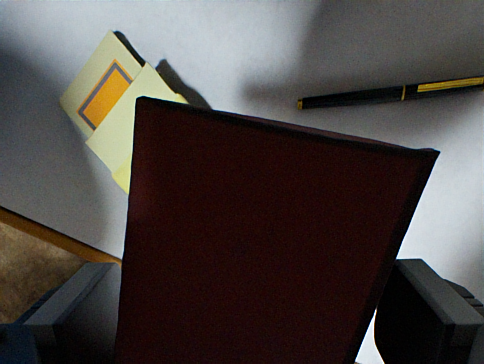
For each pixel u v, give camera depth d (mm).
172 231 84
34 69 382
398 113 356
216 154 76
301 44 351
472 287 387
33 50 378
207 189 79
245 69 361
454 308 76
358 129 363
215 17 354
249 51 357
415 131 358
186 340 93
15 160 406
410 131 359
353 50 348
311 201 74
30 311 91
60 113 389
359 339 81
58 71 380
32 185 410
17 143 401
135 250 89
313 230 76
